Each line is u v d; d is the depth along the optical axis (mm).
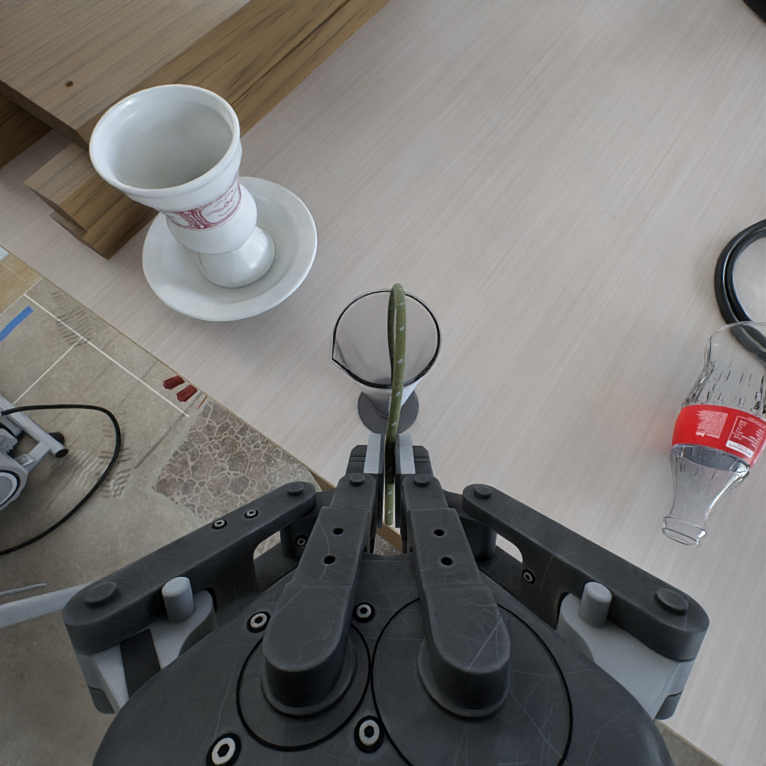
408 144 383
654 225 354
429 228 352
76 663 1023
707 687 243
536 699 54
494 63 421
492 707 52
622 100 404
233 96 355
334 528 83
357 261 340
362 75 414
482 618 58
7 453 1194
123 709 53
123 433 1216
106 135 231
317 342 315
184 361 310
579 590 79
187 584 73
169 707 53
